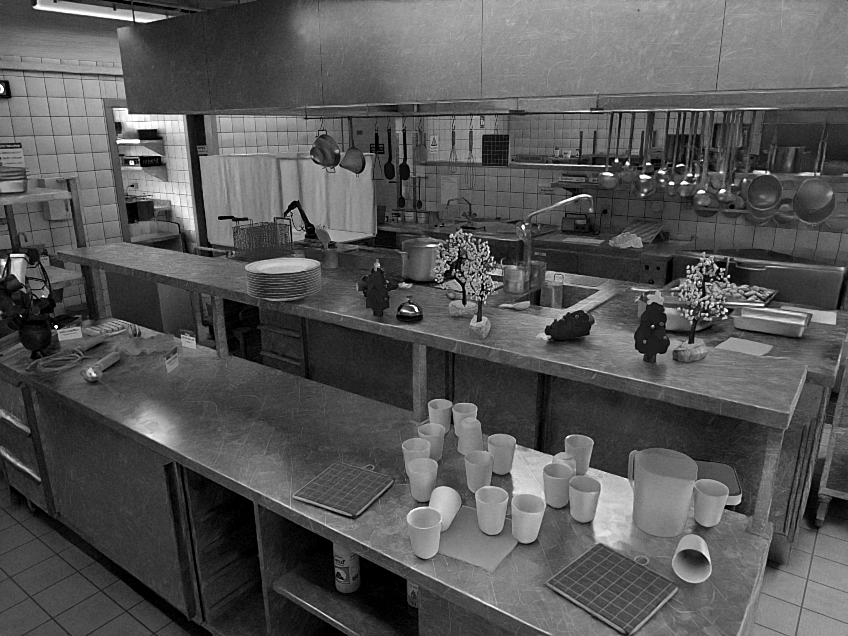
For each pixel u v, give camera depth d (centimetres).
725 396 135.2
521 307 320.1
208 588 215.9
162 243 732.3
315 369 420.2
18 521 306.8
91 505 255.5
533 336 175.4
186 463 189.1
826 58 204.2
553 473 163.9
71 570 272.2
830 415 433.2
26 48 488.7
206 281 242.8
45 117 508.8
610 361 156.2
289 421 210.7
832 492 293.3
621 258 509.0
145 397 230.4
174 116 771.1
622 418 296.3
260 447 193.5
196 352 277.0
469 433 186.4
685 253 465.4
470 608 131.7
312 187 710.3
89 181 546.5
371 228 670.6
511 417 331.7
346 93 327.9
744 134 493.7
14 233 370.3
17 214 504.4
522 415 327.2
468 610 135.8
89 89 533.0
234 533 219.4
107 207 563.3
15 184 308.2
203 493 207.5
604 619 123.1
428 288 368.5
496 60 273.7
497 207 647.8
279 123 704.4
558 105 586.9
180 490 202.3
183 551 208.8
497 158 406.3
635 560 140.4
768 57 213.9
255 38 357.5
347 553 181.3
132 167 794.3
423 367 204.4
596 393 301.2
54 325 289.2
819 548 282.2
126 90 446.5
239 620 220.4
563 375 156.1
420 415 207.8
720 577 135.4
